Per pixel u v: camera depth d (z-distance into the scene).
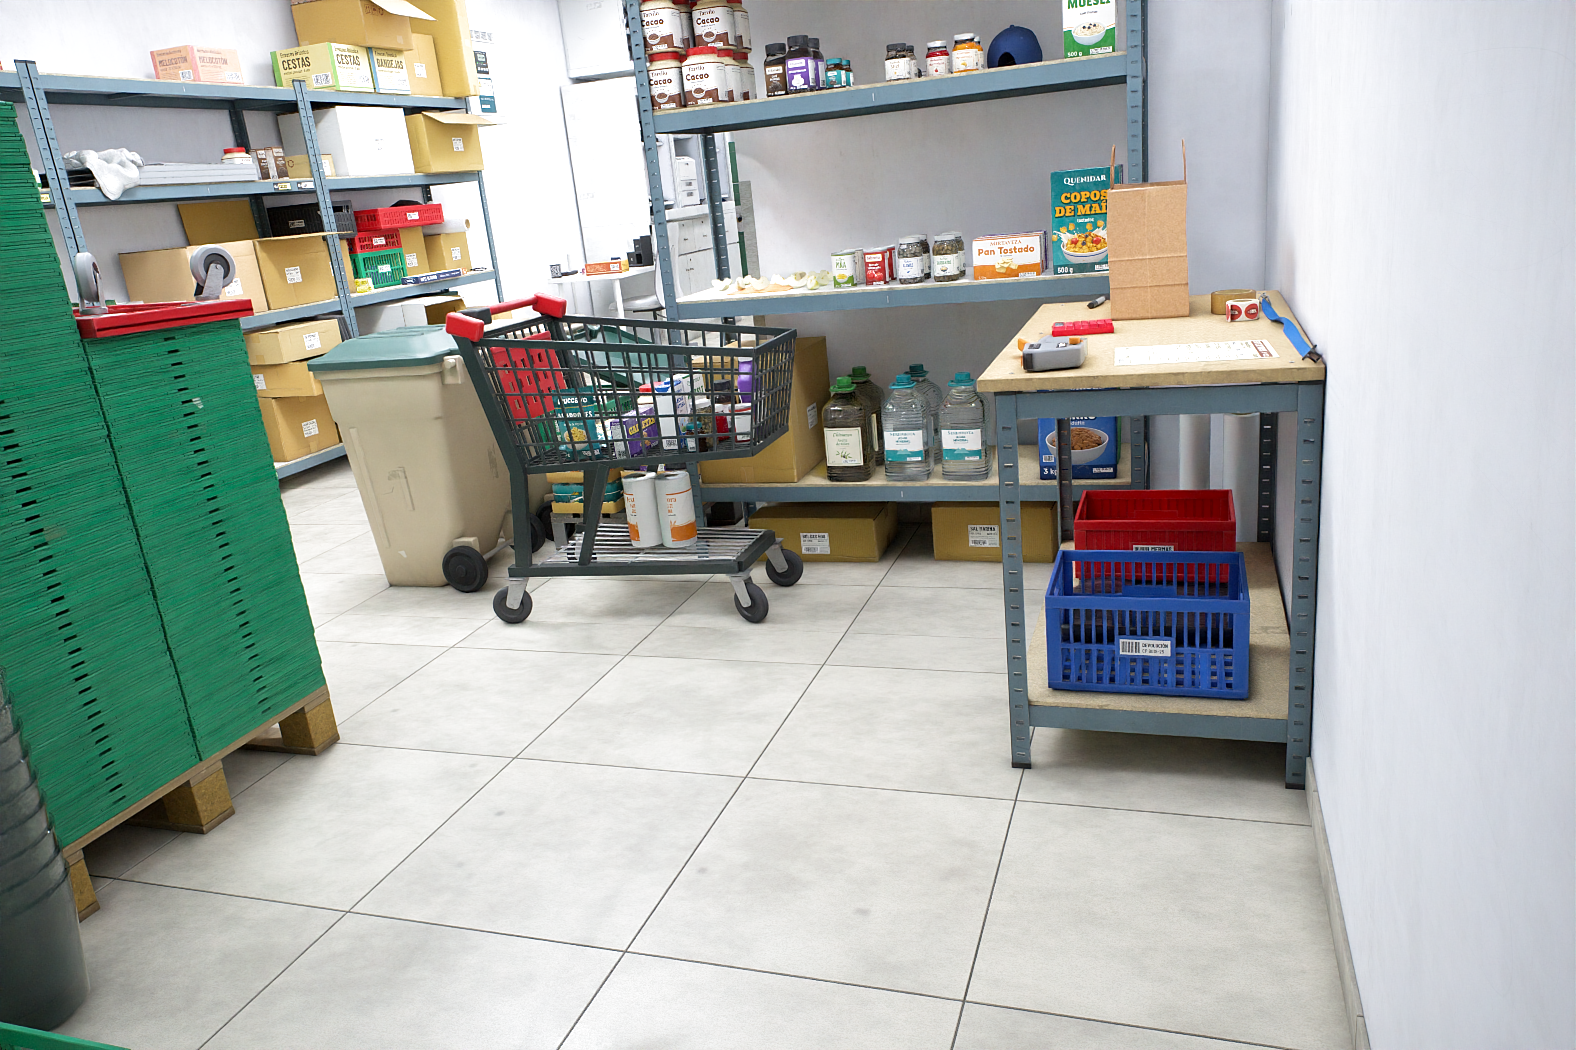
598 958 1.966
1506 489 0.879
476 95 6.994
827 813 2.340
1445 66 1.093
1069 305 3.109
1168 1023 1.692
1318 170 2.137
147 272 5.231
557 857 2.282
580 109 8.980
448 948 2.035
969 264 3.854
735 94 3.577
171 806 2.517
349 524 4.990
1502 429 0.890
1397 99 1.341
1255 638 2.575
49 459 2.170
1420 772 1.196
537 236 8.696
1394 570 1.346
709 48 3.426
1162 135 3.544
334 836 2.448
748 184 4.013
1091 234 3.230
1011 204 3.751
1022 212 3.748
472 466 3.944
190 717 2.473
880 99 3.276
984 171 3.746
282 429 5.673
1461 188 1.027
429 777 2.662
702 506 3.875
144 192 4.904
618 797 2.486
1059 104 3.611
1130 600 2.302
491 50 7.690
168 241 5.550
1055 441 3.242
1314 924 1.870
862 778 2.461
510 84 8.346
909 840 2.217
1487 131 0.939
